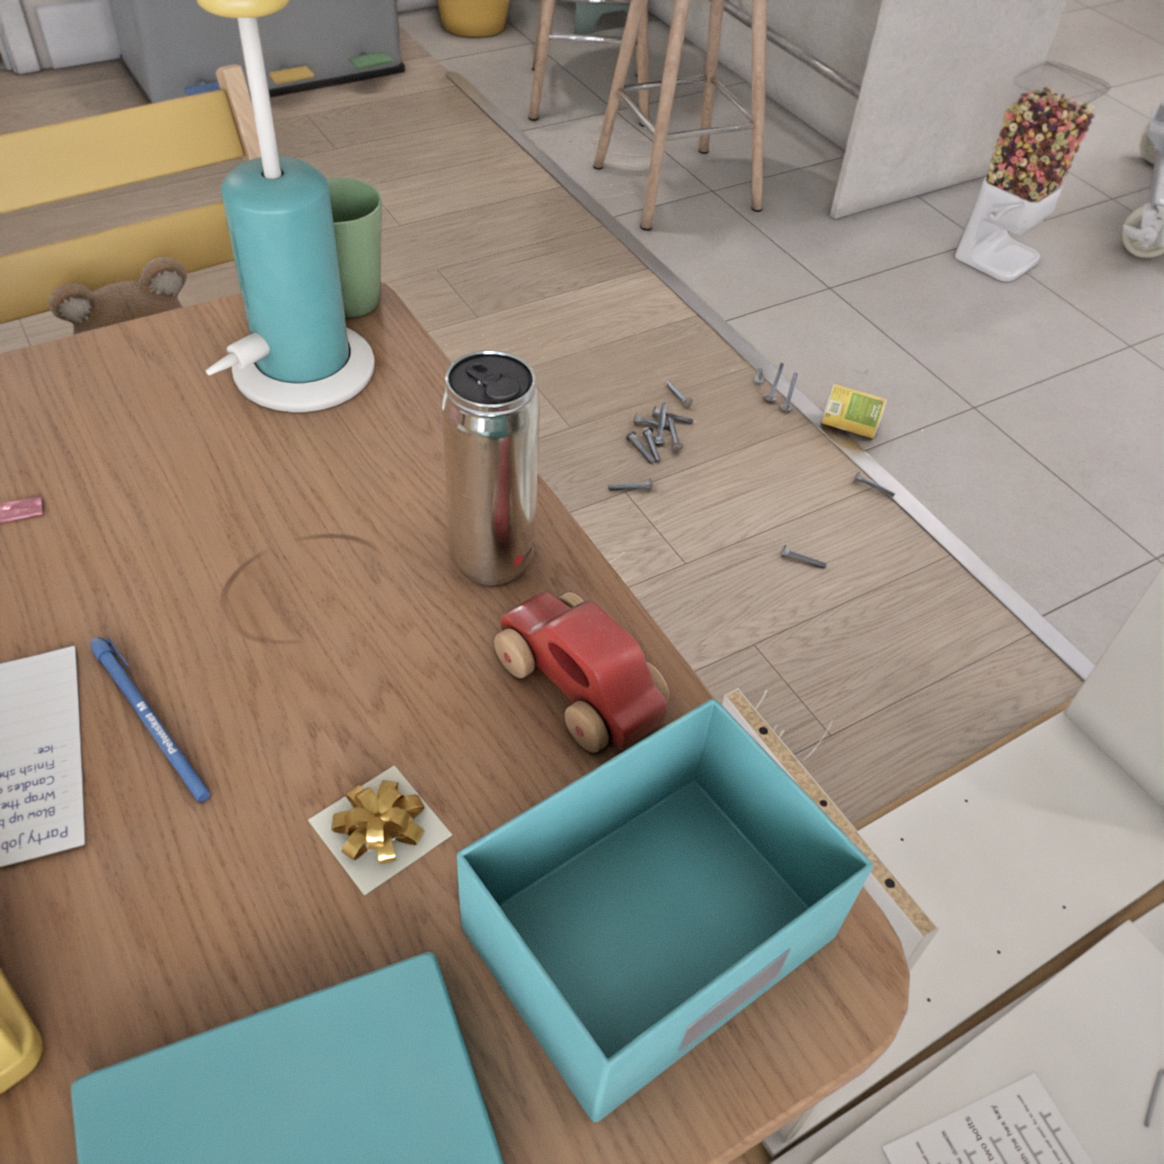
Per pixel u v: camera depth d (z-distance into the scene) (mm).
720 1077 561
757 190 2547
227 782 656
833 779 1560
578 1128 541
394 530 802
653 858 636
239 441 855
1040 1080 1263
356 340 929
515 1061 560
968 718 1645
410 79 2936
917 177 2631
